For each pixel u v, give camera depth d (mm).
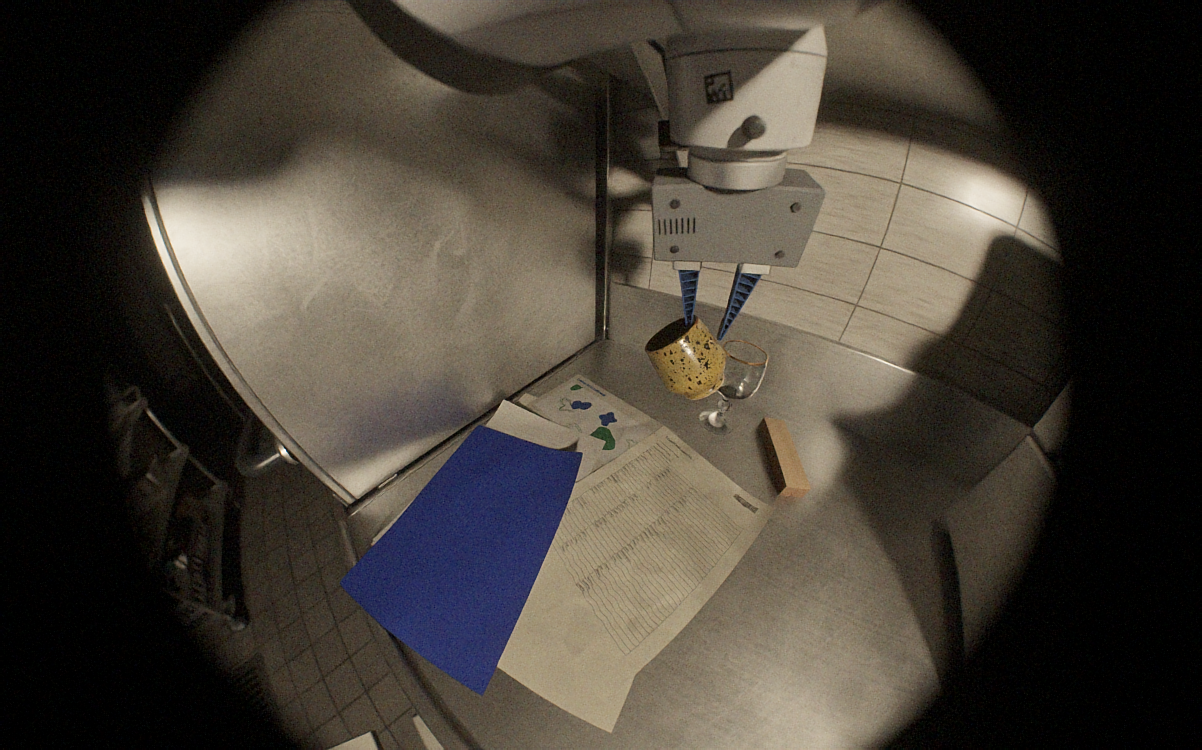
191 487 766
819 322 367
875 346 316
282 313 169
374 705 379
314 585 655
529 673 156
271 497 927
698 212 151
